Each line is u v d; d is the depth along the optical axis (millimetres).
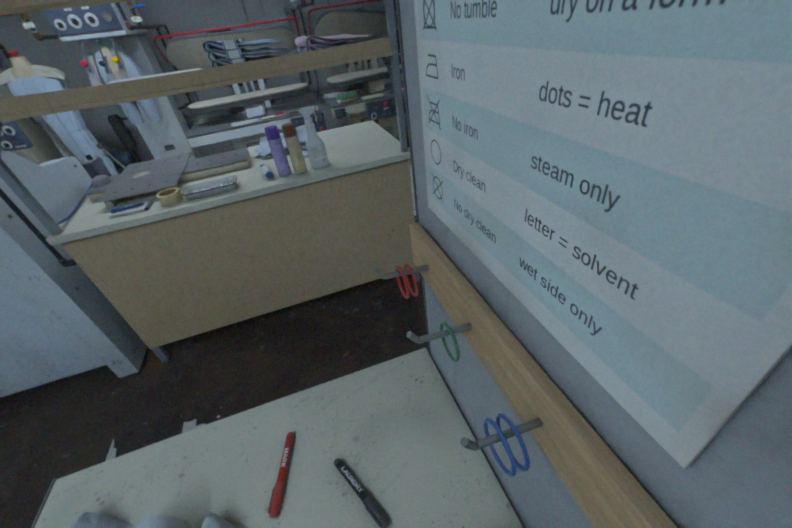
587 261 231
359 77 3474
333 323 2179
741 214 143
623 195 191
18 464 1696
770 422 161
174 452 670
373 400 705
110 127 3858
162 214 1608
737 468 182
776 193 132
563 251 251
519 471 472
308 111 1654
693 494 213
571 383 297
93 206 1764
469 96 311
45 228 1662
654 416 216
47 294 1635
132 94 1361
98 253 1635
